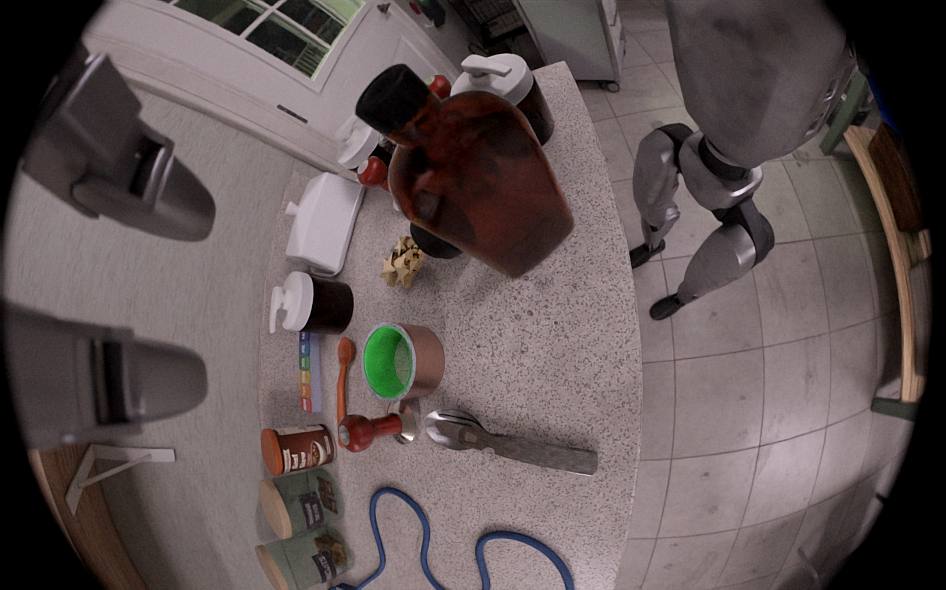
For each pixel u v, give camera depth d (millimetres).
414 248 317
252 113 401
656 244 848
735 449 607
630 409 196
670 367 837
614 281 224
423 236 262
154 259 262
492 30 1635
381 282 386
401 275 327
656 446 797
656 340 886
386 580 291
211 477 281
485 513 242
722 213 306
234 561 233
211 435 310
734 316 721
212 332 354
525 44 1488
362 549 328
